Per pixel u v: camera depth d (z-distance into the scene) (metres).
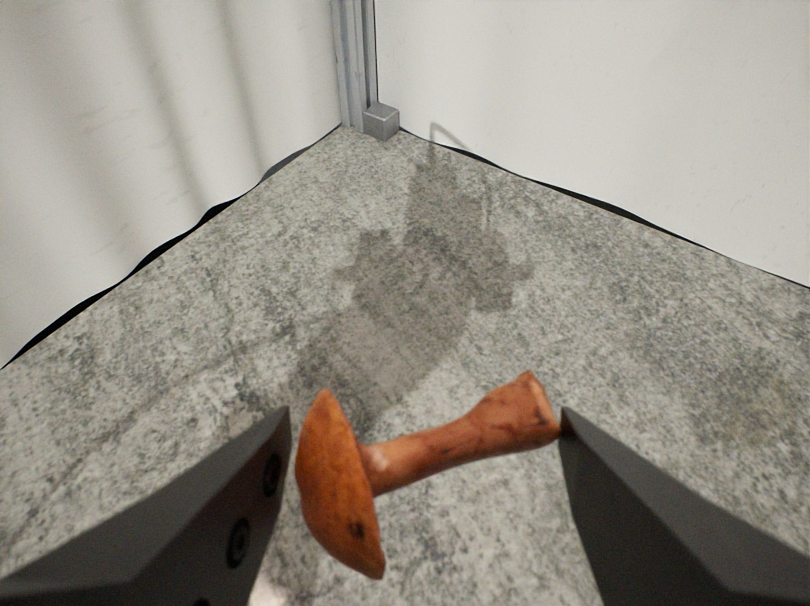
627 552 0.091
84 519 0.352
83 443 0.386
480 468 0.373
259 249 0.509
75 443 0.386
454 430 0.115
